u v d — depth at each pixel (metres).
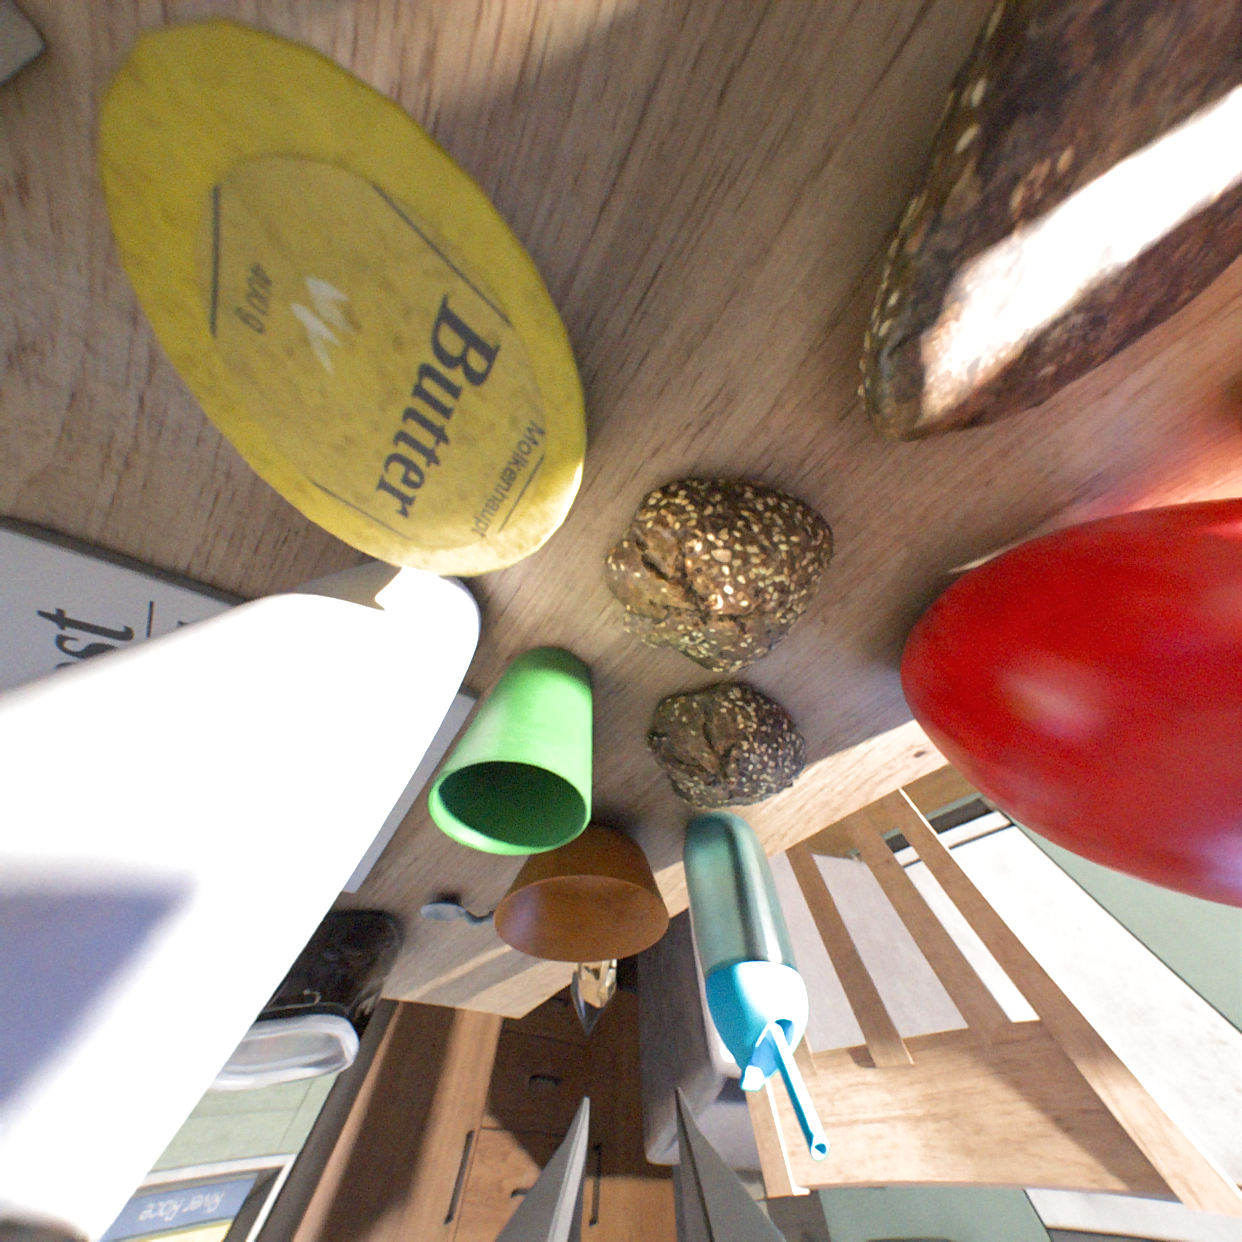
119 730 0.085
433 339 0.097
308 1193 1.334
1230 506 0.150
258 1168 1.332
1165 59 0.105
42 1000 0.066
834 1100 0.496
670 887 0.399
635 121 0.132
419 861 0.359
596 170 0.136
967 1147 0.434
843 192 0.140
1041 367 0.137
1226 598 0.128
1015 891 1.288
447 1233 1.393
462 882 0.381
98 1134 0.069
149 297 0.096
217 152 0.086
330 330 0.097
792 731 0.254
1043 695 0.146
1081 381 0.172
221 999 0.081
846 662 0.247
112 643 0.219
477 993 0.518
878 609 0.226
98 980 0.069
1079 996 1.144
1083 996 1.140
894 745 0.289
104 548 0.201
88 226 0.147
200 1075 0.082
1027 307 0.122
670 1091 0.988
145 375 0.166
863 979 0.522
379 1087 1.447
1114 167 0.112
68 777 0.077
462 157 0.135
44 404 0.172
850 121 0.134
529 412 0.105
